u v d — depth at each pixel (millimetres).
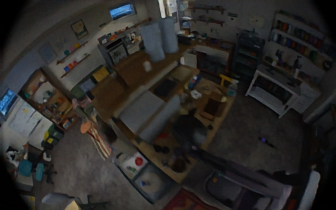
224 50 1983
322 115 902
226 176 464
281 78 1411
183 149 618
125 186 1497
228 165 476
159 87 880
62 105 2277
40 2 241
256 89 1982
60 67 1908
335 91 585
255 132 1695
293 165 1079
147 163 1039
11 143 1015
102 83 485
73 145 2107
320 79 1007
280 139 1459
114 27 2562
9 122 975
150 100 805
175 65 1061
